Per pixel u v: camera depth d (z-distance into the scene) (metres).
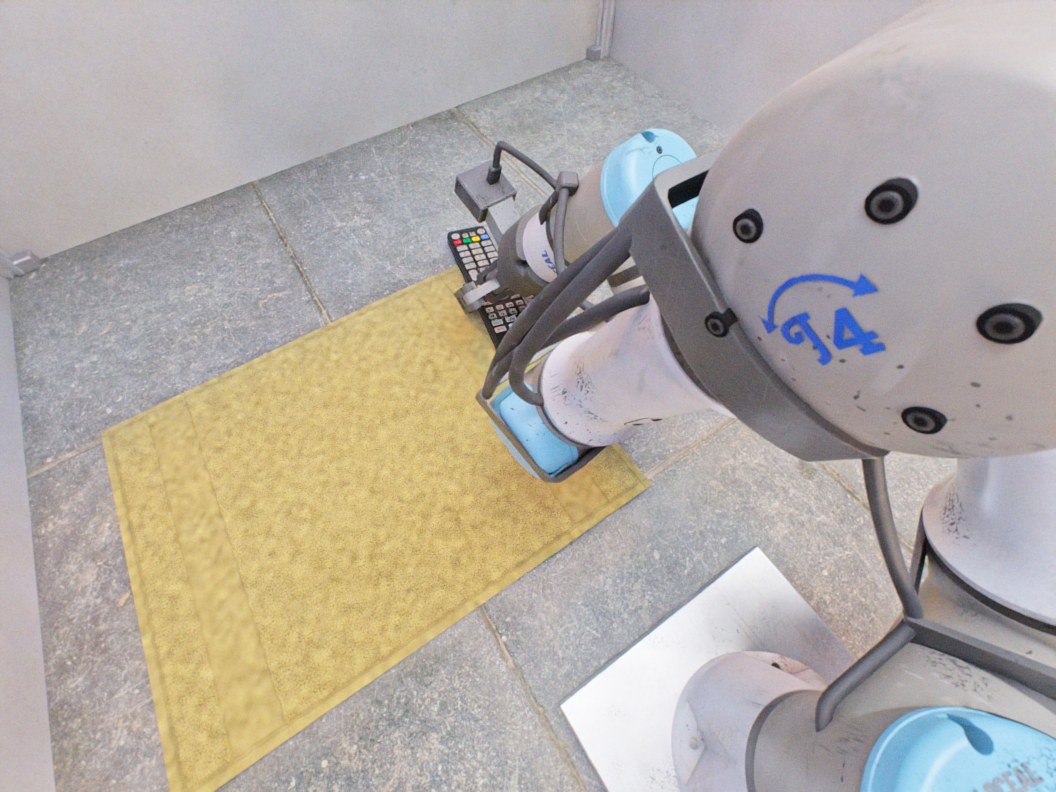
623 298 0.155
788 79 0.593
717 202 0.089
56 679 0.361
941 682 0.186
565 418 0.236
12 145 0.510
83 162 0.553
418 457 0.444
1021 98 0.053
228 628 0.373
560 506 0.417
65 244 0.603
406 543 0.403
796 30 0.558
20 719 0.331
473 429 0.457
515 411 0.256
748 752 0.251
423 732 0.339
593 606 0.379
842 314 0.074
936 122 0.058
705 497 0.422
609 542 0.404
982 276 0.060
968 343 0.065
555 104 0.755
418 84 0.701
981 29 0.057
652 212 0.102
